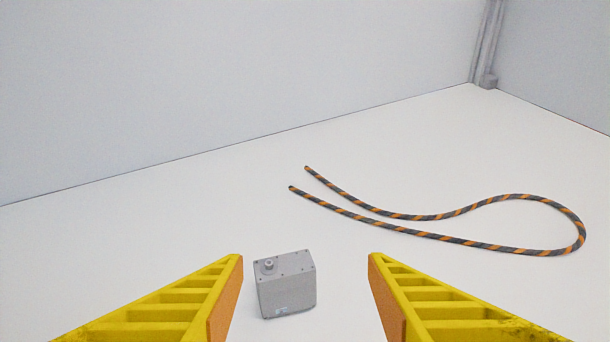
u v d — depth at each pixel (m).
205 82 0.421
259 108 0.467
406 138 0.473
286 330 0.268
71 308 0.289
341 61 0.485
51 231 0.359
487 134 0.474
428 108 0.538
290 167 0.431
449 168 0.418
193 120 0.438
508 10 0.532
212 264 0.136
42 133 0.376
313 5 0.431
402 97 0.562
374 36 0.487
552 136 0.465
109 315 0.098
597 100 0.461
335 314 0.277
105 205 0.388
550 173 0.404
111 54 0.367
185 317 0.102
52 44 0.342
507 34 0.543
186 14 0.378
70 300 0.295
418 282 0.122
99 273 0.316
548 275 0.298
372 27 0.479
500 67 0.568
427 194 0.383
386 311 0.115
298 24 0.434
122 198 0.396
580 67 0.468
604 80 0.448
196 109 0.433
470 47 0.571
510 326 0.091
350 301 0.285
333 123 0.512
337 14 0.449
